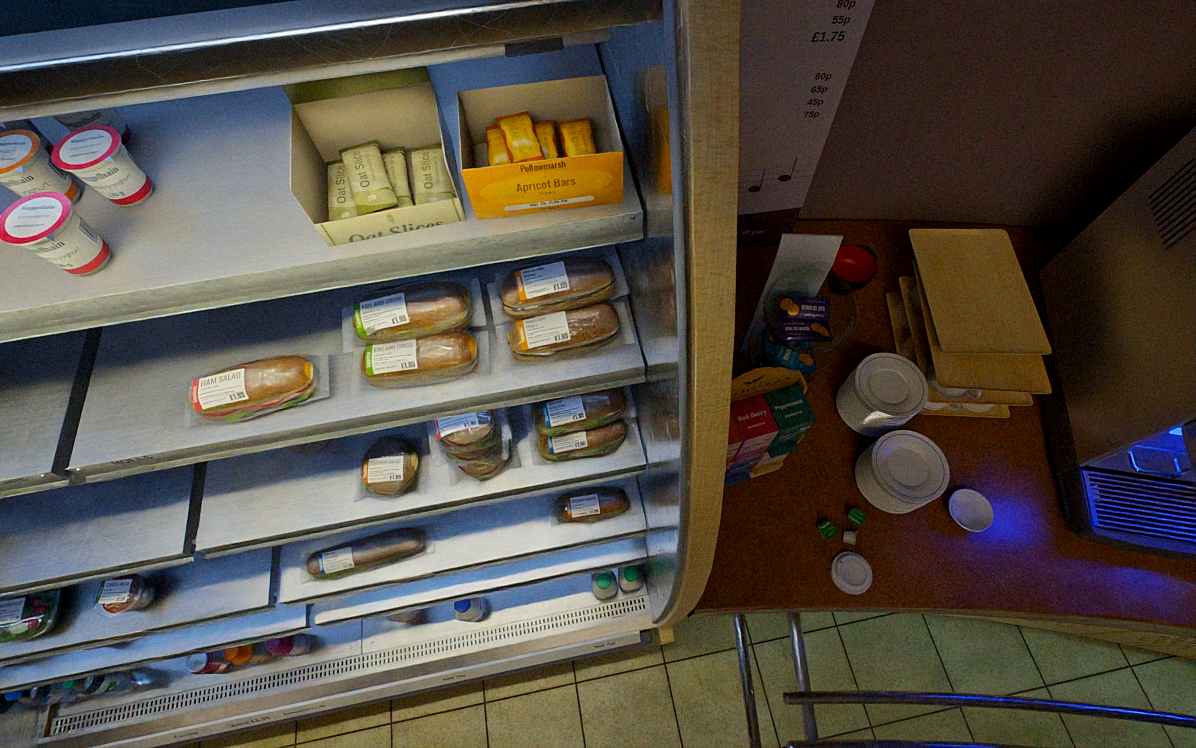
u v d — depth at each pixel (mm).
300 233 646
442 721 1818
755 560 1195
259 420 836
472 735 1800
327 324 910
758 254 1556
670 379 685
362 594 1428
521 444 1116
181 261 630
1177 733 1781
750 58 1114
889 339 1431
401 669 1610
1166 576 1171
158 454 815
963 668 1868
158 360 884
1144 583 1166
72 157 607
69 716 1585
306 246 638
